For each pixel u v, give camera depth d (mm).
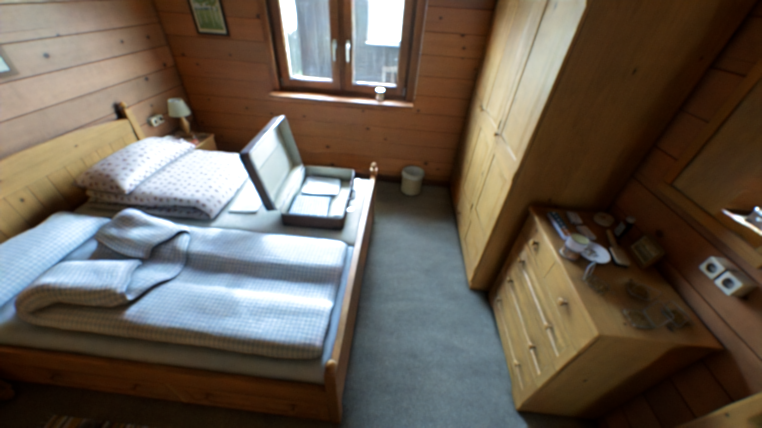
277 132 2067
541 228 1473
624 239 1436
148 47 2444
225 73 2762
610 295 1158
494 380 1687
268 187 1867
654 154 1371
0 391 1438
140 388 1425
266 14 2410
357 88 2760
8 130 1618
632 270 1272
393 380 1658
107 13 2084
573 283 1196
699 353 1056
